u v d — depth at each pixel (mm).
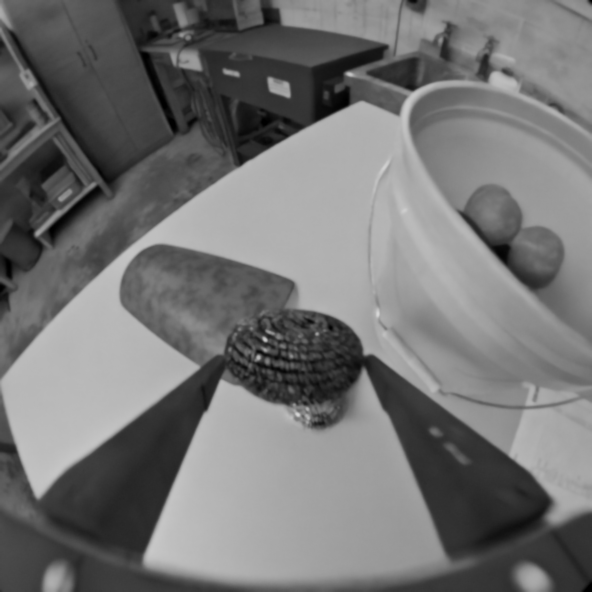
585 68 419
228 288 396
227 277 409
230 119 1502
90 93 1404
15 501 919
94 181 1755
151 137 2045
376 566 246
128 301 431
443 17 688
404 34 871
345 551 261
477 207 299
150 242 507
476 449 58
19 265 1633
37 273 1682
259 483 313
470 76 757
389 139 590
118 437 66
